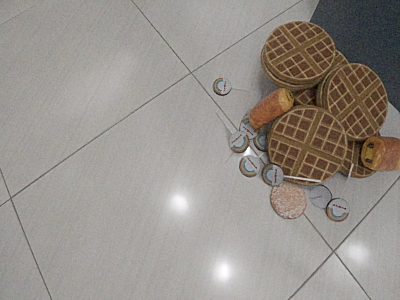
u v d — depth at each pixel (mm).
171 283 484
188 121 609
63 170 565
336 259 497
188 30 714
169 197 544
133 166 569
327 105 487
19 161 573
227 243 511
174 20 728
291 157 510
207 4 752
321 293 476
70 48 692
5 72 665
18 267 492
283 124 501
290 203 518
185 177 560
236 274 490
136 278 487
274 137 518
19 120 611
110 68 666
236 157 576
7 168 567
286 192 528
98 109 621
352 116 493
